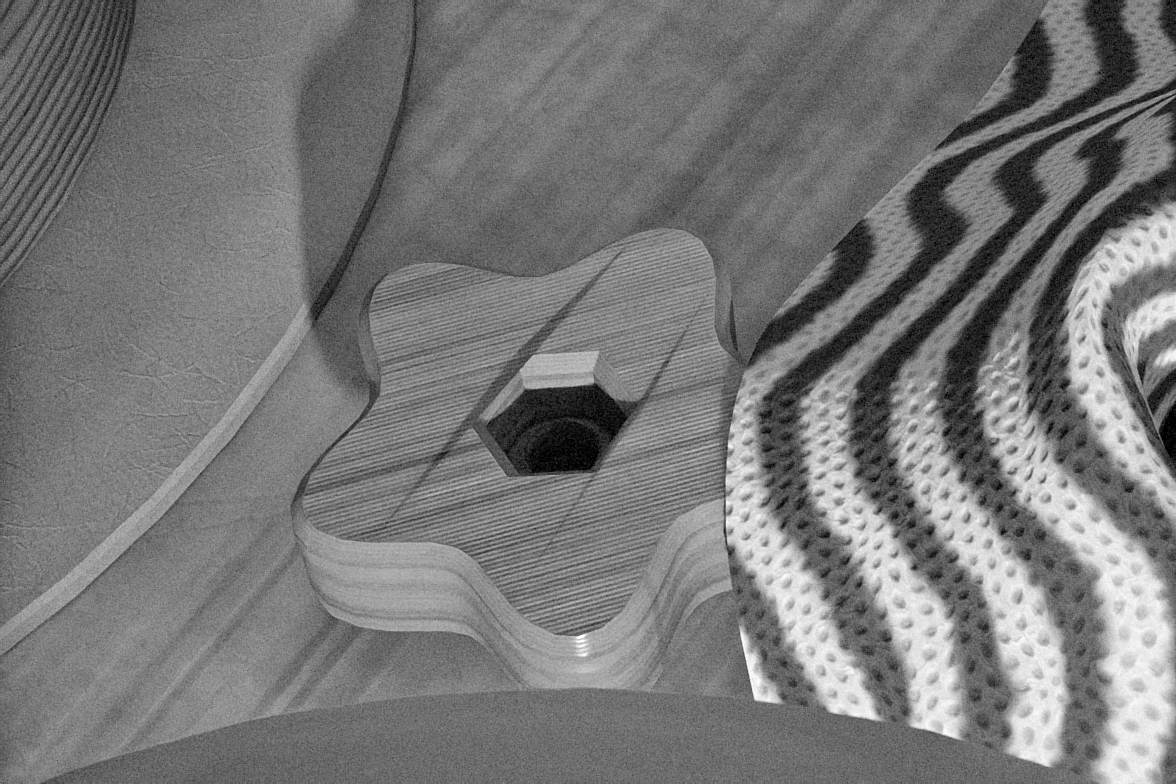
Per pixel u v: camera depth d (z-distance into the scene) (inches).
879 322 8.23
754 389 8.27
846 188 9.93
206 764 3.34
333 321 9.80
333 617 8.98
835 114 10.18
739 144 10.14
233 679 8.86
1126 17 10.21
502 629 8.01
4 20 9.54
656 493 8.16
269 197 10.07
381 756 3.26
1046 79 9.95
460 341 8.63
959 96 10.17
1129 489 7.21
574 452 8.76
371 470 8.34
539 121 10.33
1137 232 7.59
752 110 10.24
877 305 8.34
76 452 9.40
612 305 8.65
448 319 8.69
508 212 10.05
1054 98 9.77
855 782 3.21
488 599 8.03
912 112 10.14
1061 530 7.26
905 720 7.60
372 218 10.11
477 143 10.29
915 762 3.36
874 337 8.18
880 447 7.85
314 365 9.68
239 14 10.74
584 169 10.14
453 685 8.75
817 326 8.39
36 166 9.87
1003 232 8.28
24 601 9.01
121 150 10.33
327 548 8.20
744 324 9.58
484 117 10.38
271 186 10.11
